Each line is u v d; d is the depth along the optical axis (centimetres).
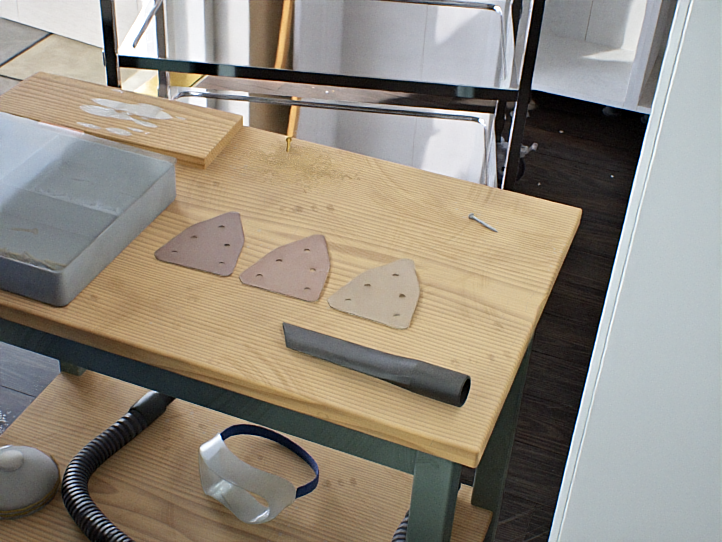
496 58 233.2
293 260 121.5
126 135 138.3
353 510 157.4
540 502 195.5
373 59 229.4
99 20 324.4
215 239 123.9
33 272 111.0
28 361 217.6
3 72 315.7
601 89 307.2
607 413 68.0
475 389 106.5
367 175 137.4
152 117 142.3
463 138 264.4
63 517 153.5
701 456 67.4
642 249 60.9
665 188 58.5
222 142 139.6
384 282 119.2
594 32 330.5
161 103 145.6
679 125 56.3
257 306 114.9
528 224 130.5
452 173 251.0
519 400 148.1
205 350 108.8
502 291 119.5
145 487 158.7
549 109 317.0
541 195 278.9
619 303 63.4
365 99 315.5
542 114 314.3
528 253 125.7
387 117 270.8
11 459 153.8
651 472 69.5
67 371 177.2
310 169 137.6
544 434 209.4
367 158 140.8
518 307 117.4
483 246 126.3
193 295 115.8
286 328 110.6
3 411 206.0
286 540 152.4
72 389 174.2
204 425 169.4
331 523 155.3
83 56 326.9
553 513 193.6
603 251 260.2
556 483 199.4
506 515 192.6
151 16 239.6
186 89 274.7
